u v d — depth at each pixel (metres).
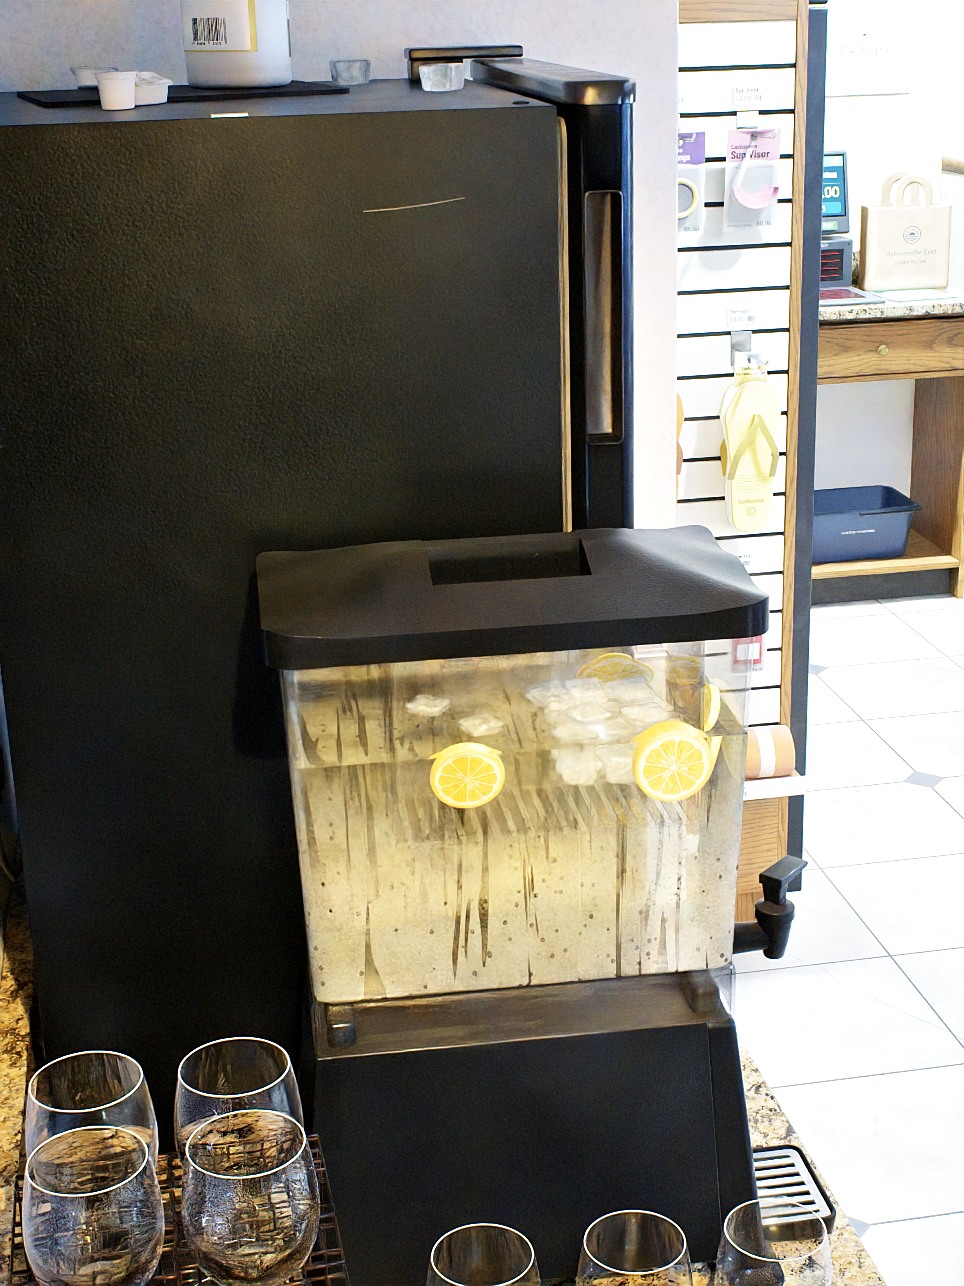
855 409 6.046
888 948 3.781
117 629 1.403
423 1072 1.323
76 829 1.447
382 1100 1.324
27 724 1.415
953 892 4.004
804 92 3.326
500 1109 1.337
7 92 1.712
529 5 1.823
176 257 1.327
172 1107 1.534
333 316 1.356
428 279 1.359
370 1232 1.344
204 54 1.570
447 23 1.815
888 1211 2.980
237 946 1.499
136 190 1.309
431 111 1.323
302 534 1.403
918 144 5.829
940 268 5.738
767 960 3.748
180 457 1.371
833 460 6.087
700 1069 1.351
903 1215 2.969
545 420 1.404
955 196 9.595
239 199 1.321
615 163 1.355
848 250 5.757
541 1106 1.341
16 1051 1.548
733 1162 1.371
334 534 1.406
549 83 1.391
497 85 1.626
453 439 1.398
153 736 1.434
